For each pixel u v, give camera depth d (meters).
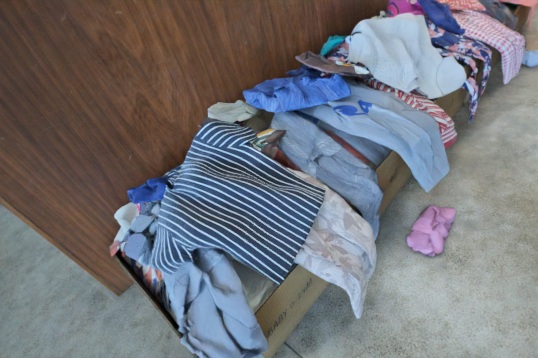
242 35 1.022
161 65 0.863
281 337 0.757
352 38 1.025
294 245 0.678
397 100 0.904
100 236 0.893
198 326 0.619
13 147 0.686
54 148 0.743
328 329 0.775
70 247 0.842
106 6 0.727
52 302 1.060
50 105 0.710
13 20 0.622
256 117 0.940
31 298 1.097
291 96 0.857
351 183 0.792
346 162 0.827
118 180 0.879
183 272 0.677
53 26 0.670
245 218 0.679
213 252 0.672
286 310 0.731
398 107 0.867
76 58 0.717
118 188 0.886
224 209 0.688
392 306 0.777
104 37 0.744
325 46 1.089
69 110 0.740
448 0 1.311
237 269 0.696
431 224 0.895
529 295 0.720
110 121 0.814
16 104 0.667
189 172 0.722
